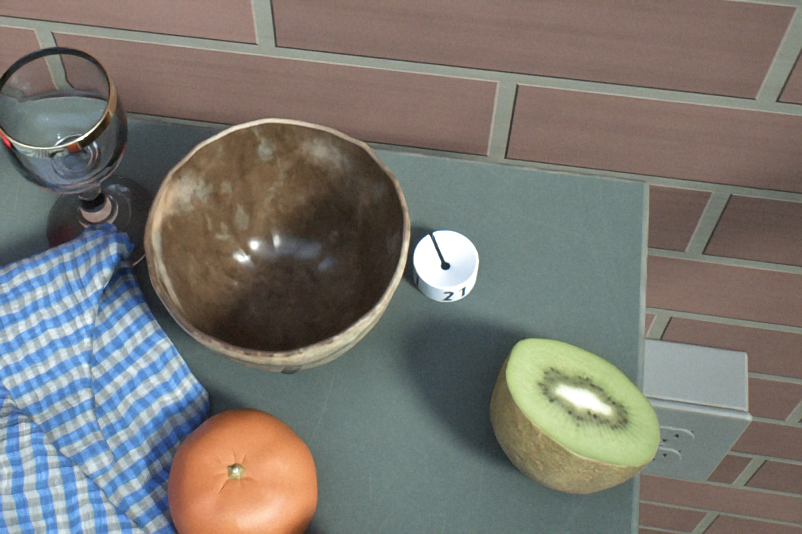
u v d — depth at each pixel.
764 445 0.876
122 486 0.457
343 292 0.493
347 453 0.468
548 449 0.420
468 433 0.468
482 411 0.473
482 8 0.523
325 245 0.504
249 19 0.562
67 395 0.464
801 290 0.676
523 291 0.498
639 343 0.482
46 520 0.437
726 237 0.643
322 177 0.493
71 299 0.479
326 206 0.499
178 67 0.606
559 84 0.558
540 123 0.587
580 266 0.502
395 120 0.609
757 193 0.603
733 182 0.599
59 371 0.469
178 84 0.619
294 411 0.478
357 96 0.597
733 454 0.902
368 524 0.453
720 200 0.614
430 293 0.495
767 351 0.748
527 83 0.562
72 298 0.479
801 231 0.625
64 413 0.460
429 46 0.553
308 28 0.559
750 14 0.494
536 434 0.421
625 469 0.421
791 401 0.803
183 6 0.563
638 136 0.581
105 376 0.475
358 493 0.459
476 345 0.487
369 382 0.482
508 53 0.546
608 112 0.569
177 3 0.562
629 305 0.491
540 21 0.523
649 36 0.518
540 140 0.600
